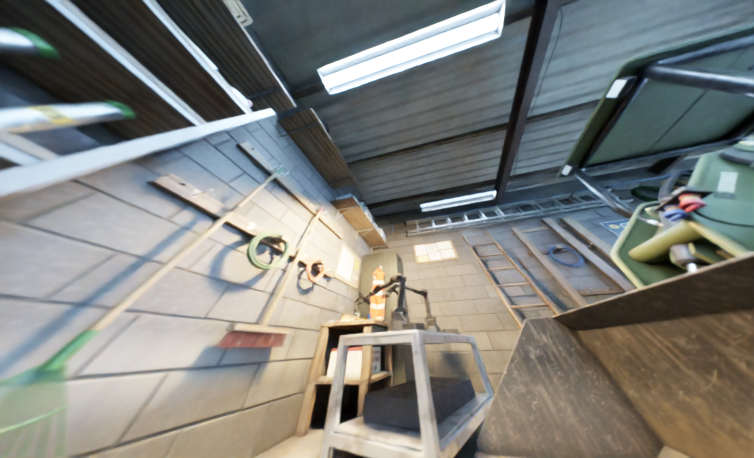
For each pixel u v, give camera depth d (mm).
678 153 1412
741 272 325
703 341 437
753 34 886
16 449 391
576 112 2303
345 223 2365
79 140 577
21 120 364
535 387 782
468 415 796
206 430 667
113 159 413
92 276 533
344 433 680
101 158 397
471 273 2358
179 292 699
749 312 358
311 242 1571
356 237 2522
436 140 2513
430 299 2234
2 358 401
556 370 805
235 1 1006
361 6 1530
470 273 2362
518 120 2052
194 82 753
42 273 466
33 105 521
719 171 593
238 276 921
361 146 2612
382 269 2317
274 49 1748
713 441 474
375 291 1421
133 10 592
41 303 458
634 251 712
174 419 603
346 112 2228
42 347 443
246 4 1525
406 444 572
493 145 2634
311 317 1325
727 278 345
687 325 458
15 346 416
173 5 915
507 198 3298
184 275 726
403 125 2361
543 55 1595
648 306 507
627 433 644
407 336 781
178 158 820
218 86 766
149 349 594
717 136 1345
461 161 2849
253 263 903
